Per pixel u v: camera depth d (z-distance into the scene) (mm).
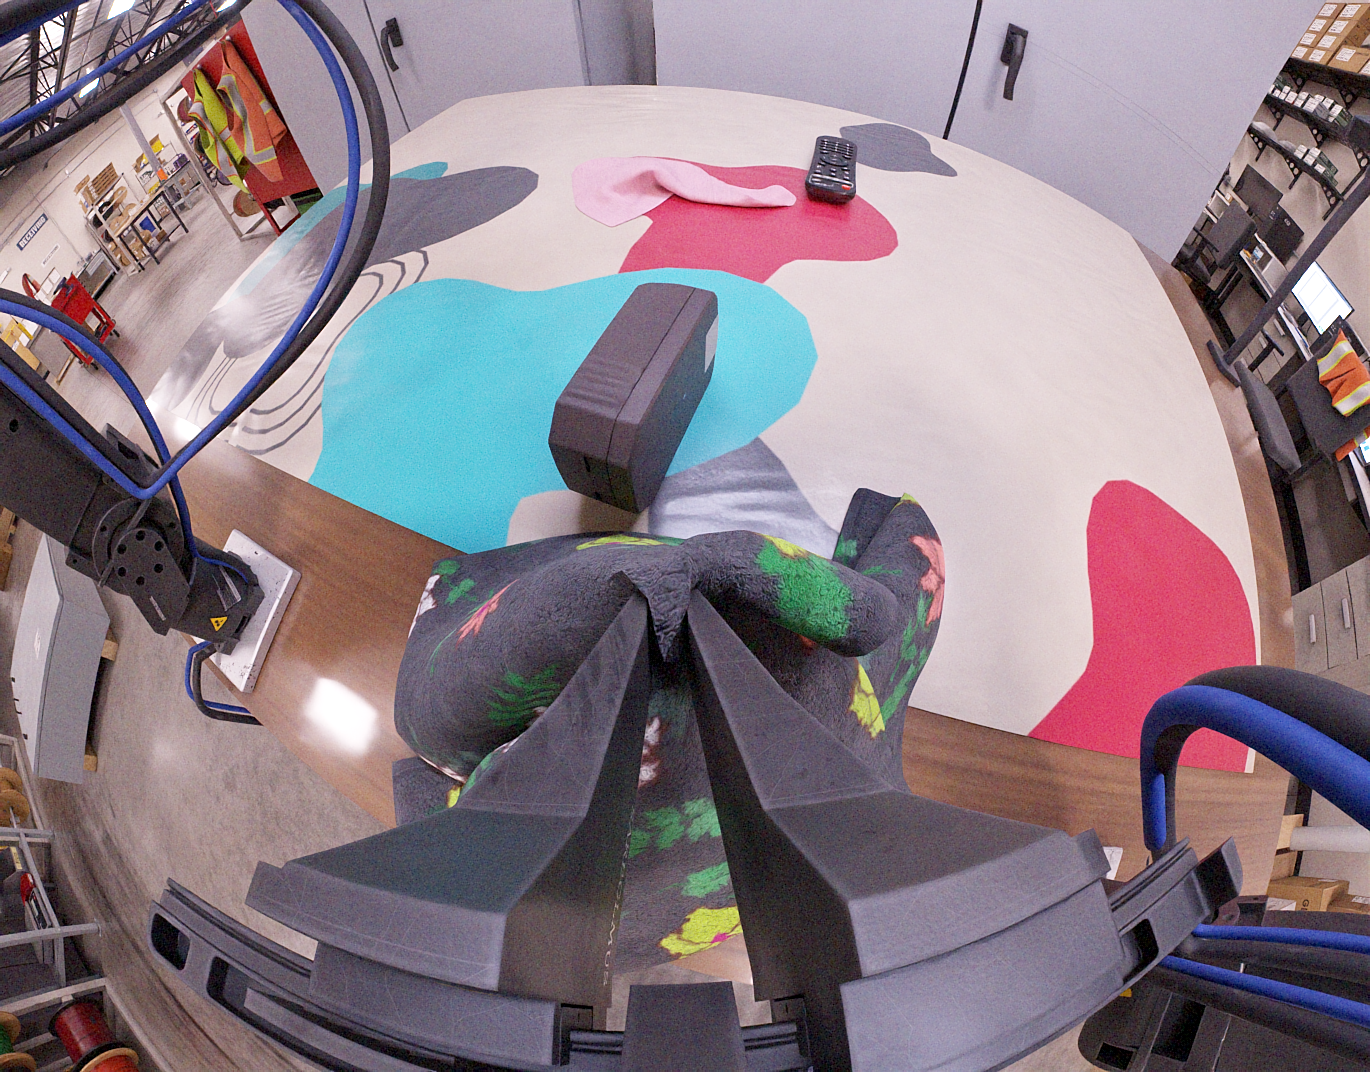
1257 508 232
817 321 315
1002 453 265
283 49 557
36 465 67
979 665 213
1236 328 1425
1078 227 413
